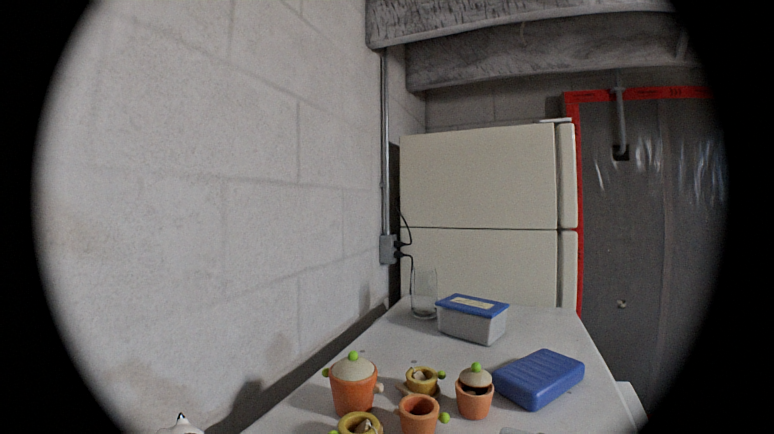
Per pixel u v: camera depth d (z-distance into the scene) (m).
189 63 0.439
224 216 0.503
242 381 0.519
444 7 0.923
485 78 1.325
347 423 0.370
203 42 0.460
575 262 0.919
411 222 1.133
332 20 0.832
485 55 1.308
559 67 1.187
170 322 0.404
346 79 0.906
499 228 1.014
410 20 0.970
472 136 1.053
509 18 0.861
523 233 0.982
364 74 1.023
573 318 0.776
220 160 0.497
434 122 1.781
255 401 0.543
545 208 0.958
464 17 0.900
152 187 0.390
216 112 0.489
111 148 0.339
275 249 0.616
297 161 0.687
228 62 0.509
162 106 0.402
